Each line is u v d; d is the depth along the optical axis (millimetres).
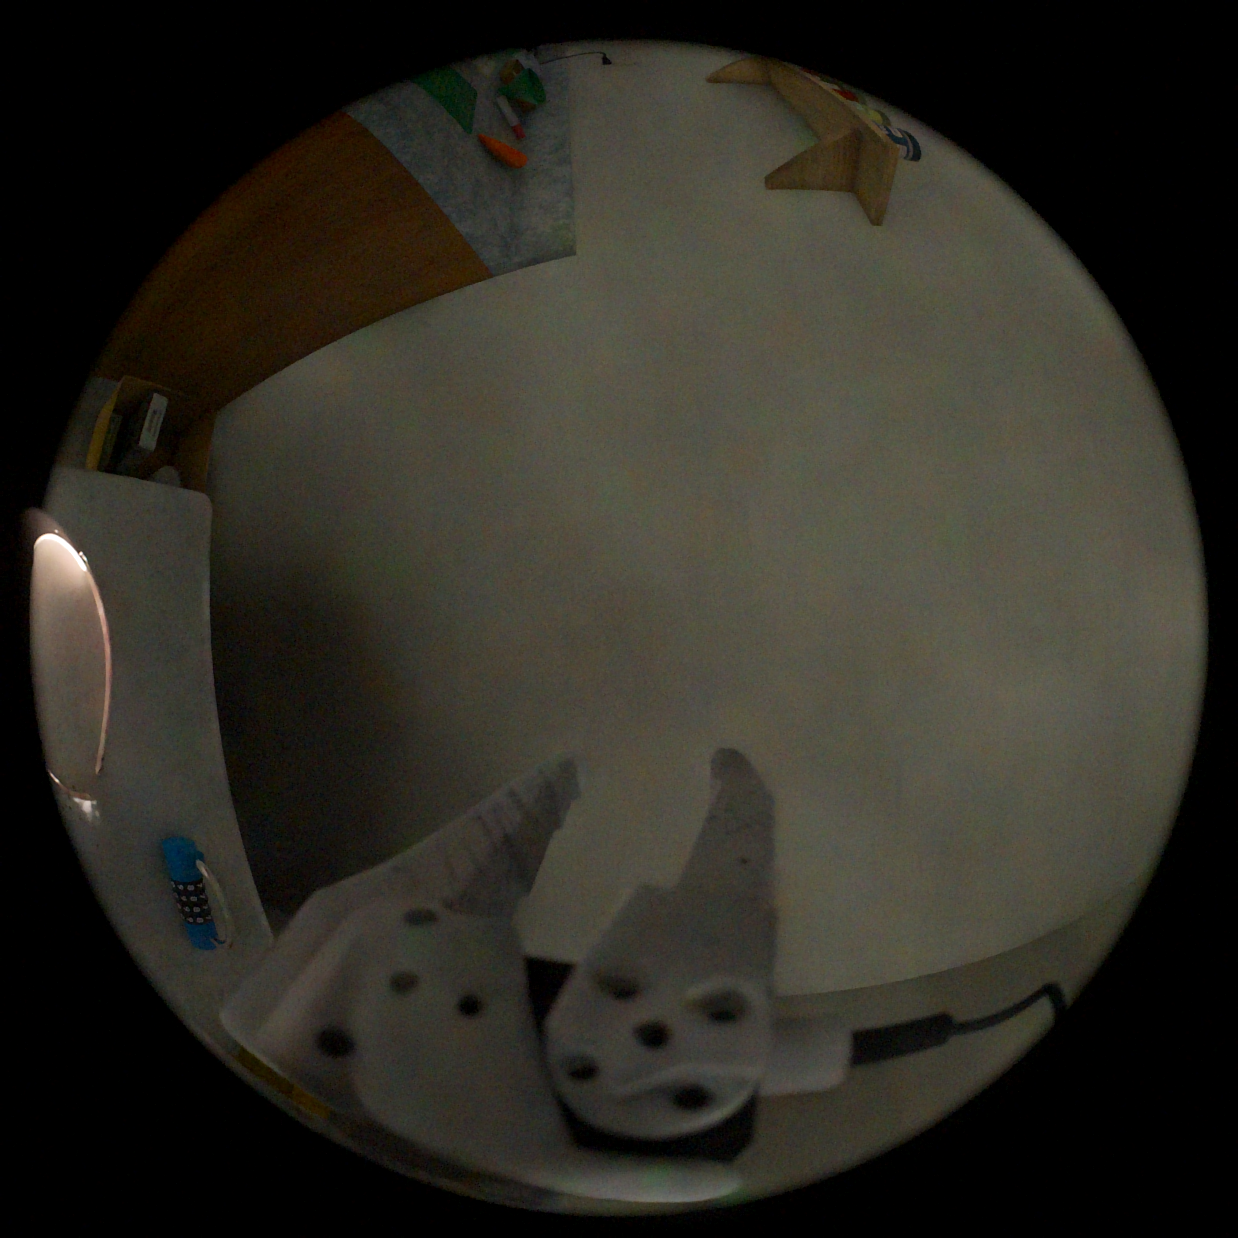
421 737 667
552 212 602
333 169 317
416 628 667
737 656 573
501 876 80
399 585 673
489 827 85
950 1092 238
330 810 715
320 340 698
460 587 651
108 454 533
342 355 710
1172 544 396
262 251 414
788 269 547
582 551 613
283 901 763
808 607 554
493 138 508
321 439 715
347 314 648
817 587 552
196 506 233
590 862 614
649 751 596
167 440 744
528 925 636
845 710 545
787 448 557
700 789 583
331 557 705
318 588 712
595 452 609
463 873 71
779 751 562
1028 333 463
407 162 358
